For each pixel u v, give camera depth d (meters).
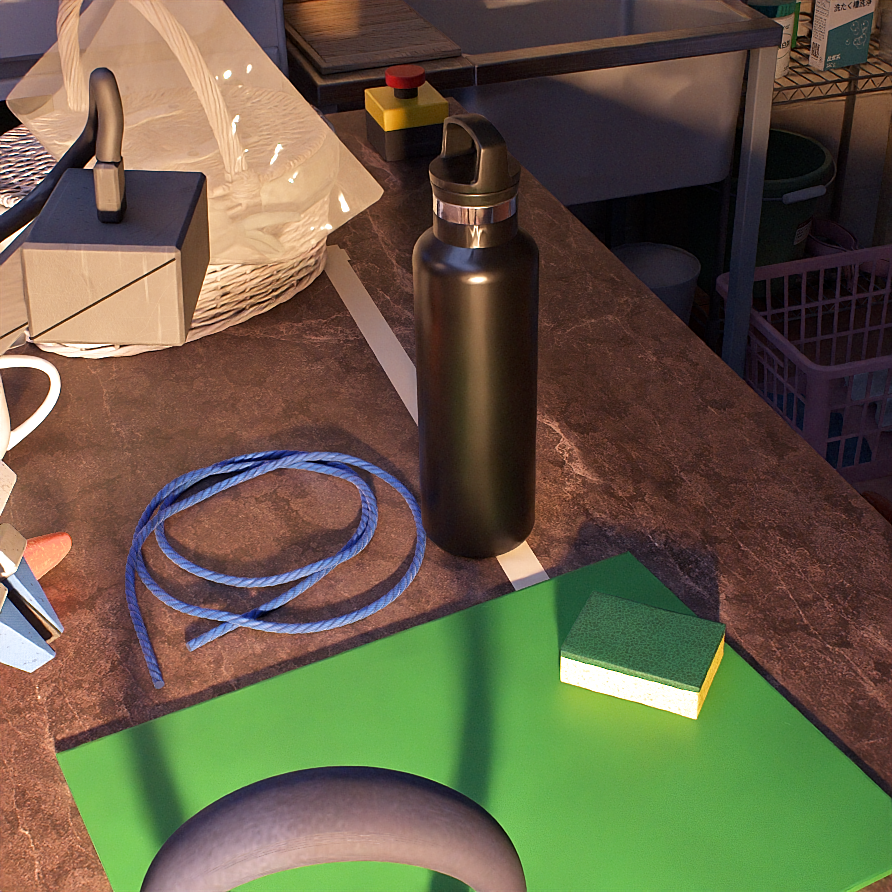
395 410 1.078
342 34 2.070
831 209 2.963
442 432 0.874
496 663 0.837
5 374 1.134
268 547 0.941
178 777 0.768
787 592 0.892
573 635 0.820
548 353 1.144
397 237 1.327
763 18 2.141
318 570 0.906
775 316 2.955
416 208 1.380
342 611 0.886
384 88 1.500
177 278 0.428
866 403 2.344
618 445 1.032
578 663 0.809
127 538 0.952
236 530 0.957
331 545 0.941
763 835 0.727
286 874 0.712
